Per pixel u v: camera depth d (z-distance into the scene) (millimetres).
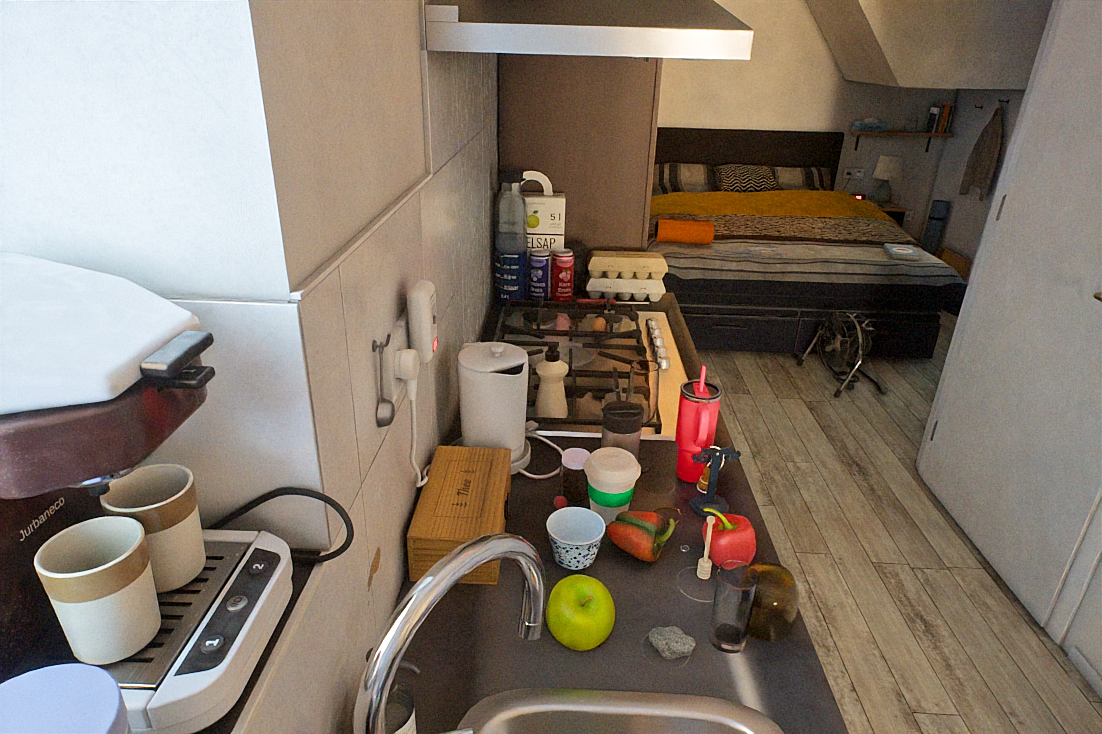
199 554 594
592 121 2143
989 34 4365
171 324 497
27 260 527
